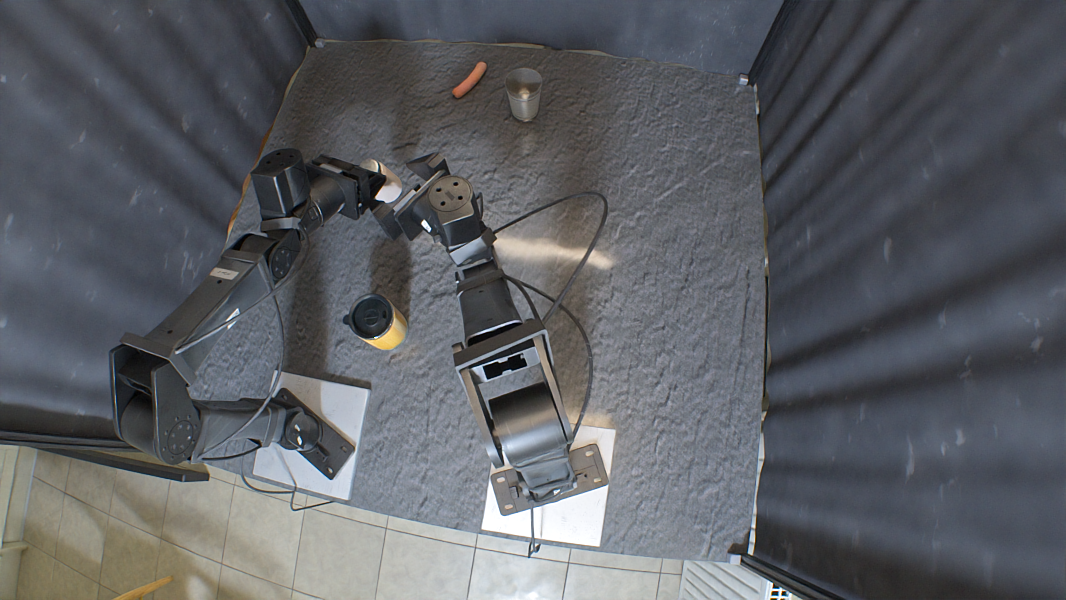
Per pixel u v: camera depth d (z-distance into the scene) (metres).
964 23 0.358
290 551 1.564
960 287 0.376
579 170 0.954
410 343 0.861
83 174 0.553
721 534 0.750
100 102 0.555
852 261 0.588
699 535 0.752
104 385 0.646
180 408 0.430
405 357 0.854
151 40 0.615
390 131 0.997
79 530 1.565
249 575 1.534
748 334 0.849
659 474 0.785
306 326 0.875
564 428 0.414
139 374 0.406
